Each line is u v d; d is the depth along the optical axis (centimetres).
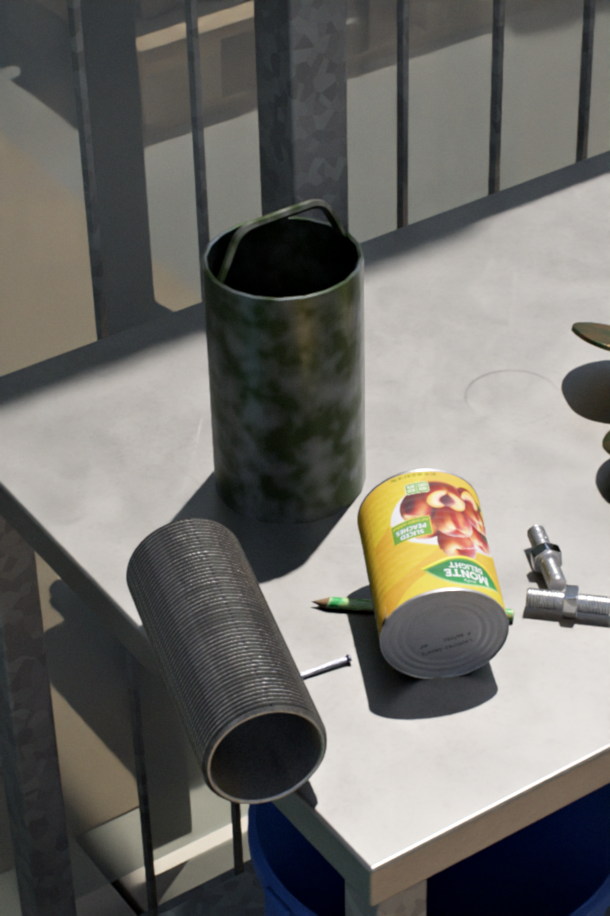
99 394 163.0
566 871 186.1
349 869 128.5
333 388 145.7
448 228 180.0
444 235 179.2
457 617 135.2
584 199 183.1
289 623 142.8
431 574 134.4
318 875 188.5
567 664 139.2
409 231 179.8
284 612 143.6
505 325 168.9
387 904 131.1
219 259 147.4
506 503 152.0
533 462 155.5
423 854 128.1
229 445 149.1
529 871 190.1
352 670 139.2
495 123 187.5
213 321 144.6
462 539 136.9
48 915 188.9
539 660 139.6
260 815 175.9
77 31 160.2
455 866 193.5
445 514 138.1
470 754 133.2
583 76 190.8
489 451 156.6
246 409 146.2
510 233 179.2
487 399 161.5
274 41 170.5
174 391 163.1
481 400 161.4
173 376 164.6
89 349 167.6
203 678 129.5
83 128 164.6
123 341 168.3
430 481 140.0
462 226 180.2
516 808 131.0
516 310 170.5
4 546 166.6
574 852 184.5
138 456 157.0
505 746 133.7
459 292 172.6
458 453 156.5
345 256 147.7
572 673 138.6
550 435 157.9
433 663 137.7
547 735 134.4
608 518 150.5
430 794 130.7
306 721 131.2
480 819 129.6
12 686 173.9
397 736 134.6
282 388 144.4
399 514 138.6
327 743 134.2
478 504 141.8
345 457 149.6
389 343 167.4
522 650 140.3
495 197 183.7
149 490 153.9
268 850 178.2
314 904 189.1
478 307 170.9
